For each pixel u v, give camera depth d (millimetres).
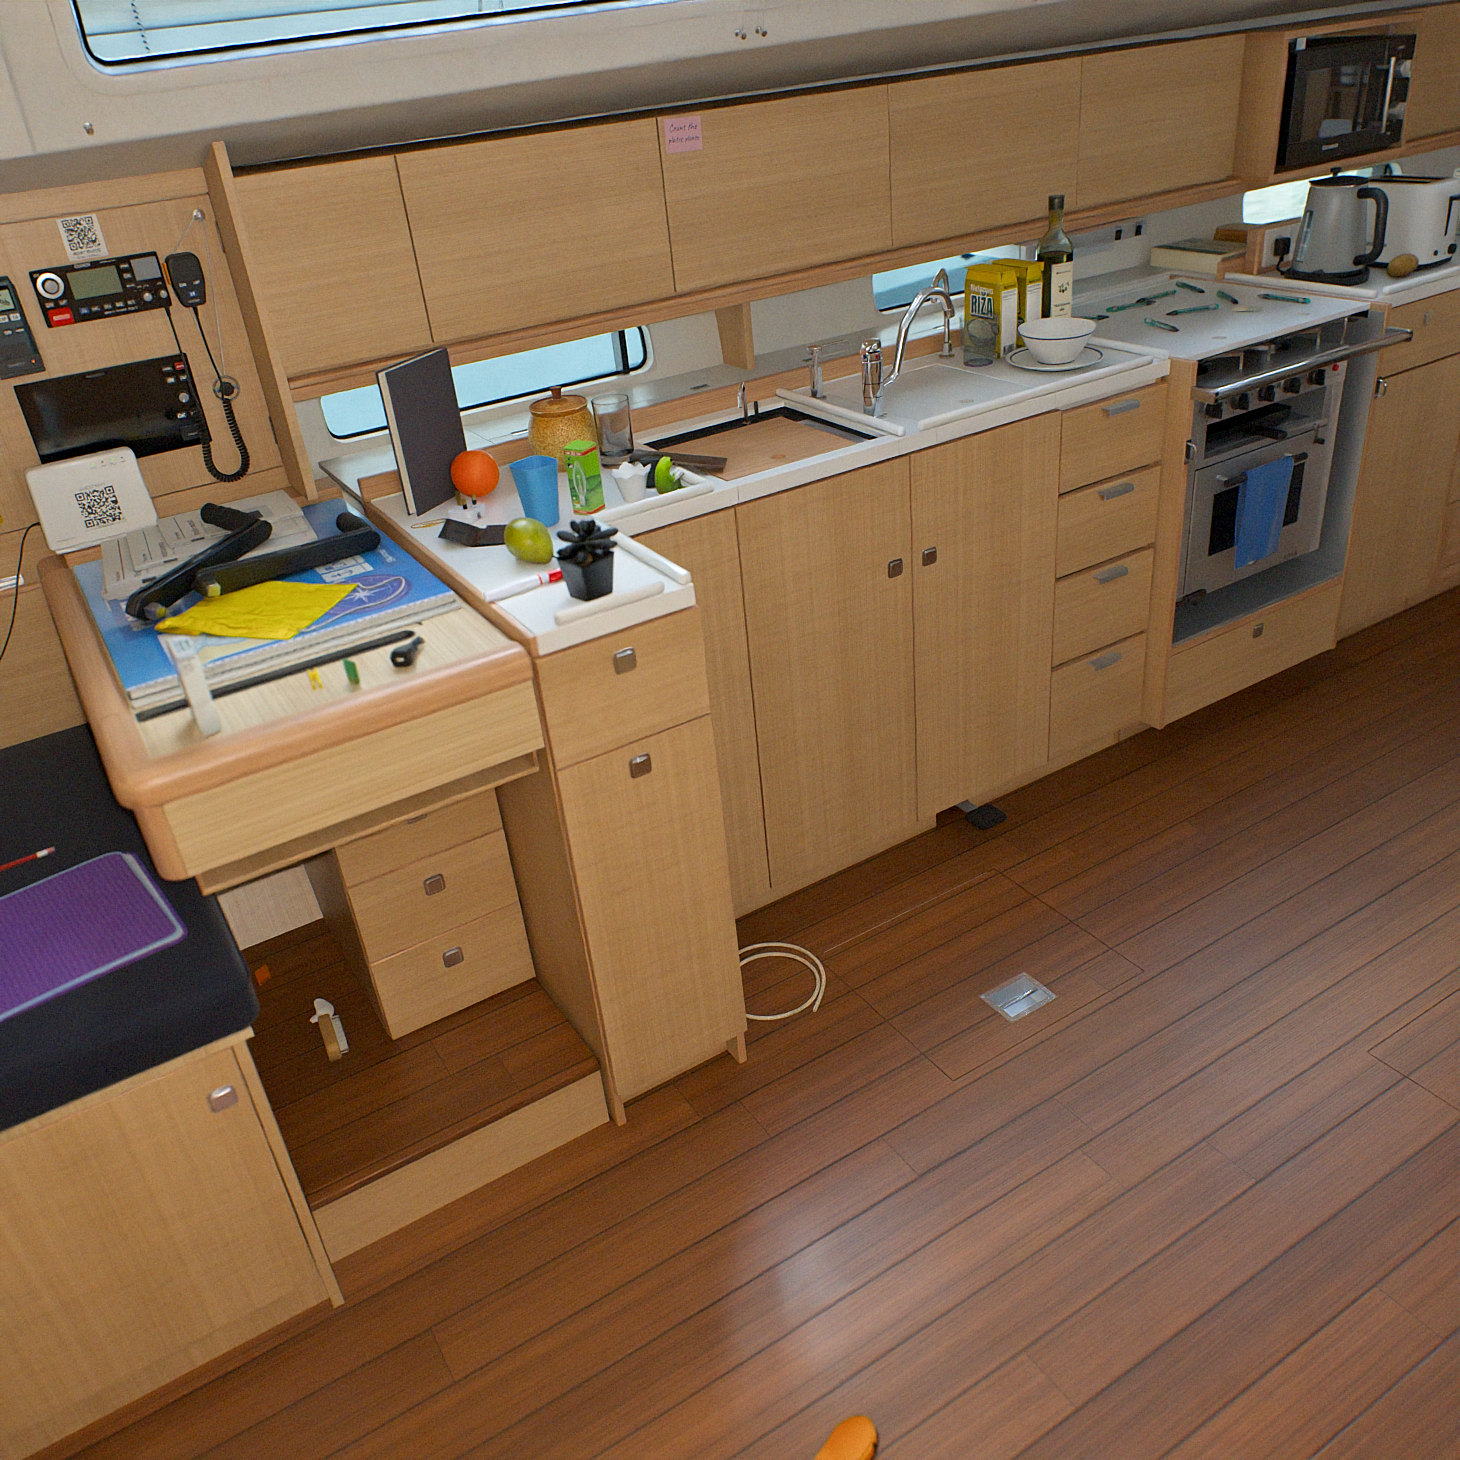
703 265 2407
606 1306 1778
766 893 2527
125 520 2086
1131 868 2534
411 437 2007
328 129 1984
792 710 2293
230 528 1962
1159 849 2580
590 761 1729
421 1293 1824
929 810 2600
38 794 1927
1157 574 2682
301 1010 2176
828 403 2343
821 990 2295
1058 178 2776
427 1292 1824
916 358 2630
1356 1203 1812
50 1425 1661
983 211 2703
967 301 2598
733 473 2097
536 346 2298
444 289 2168
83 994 1503
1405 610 3401
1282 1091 2002
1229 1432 1547
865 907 2504
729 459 2165
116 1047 1467
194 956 1552
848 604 2266
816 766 2380
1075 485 2457
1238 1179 1866
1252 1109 1977
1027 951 2346
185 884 1688
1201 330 2631
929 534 2304
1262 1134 1933
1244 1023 2138
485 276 2197
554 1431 1626
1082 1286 1737
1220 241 3185
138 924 1604
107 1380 1655
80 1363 1623
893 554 2277
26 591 2041
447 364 2062
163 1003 1490
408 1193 1909
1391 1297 1681
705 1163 1983
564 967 2023
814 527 2158
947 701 2502
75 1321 1594
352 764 1547
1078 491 2479
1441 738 2842
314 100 1872
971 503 2330
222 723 1526
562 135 2174
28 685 2099
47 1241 1530
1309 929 2328
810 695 2302
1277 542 2793
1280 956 2272
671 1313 1759
